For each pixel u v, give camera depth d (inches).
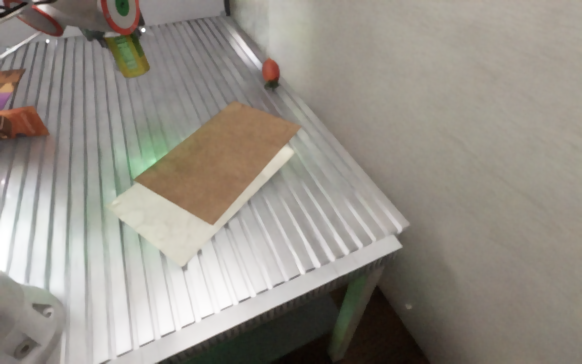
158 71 40.55
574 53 21.40
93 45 45.40
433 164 35.88
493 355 35.61
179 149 29.24
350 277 22.23
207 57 42.51
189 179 26.64
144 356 17.50
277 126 32.12
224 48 44.60
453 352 41.90
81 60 41.13
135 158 28.43
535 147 25.35
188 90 36.61
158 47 45.41
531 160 25.92
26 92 35.95
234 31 48.80
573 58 21.52
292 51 61.12
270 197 25.58
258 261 22.11
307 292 20.81
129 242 22.38
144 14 48.34
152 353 17.62
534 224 27.17
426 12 31.15
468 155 31.30
